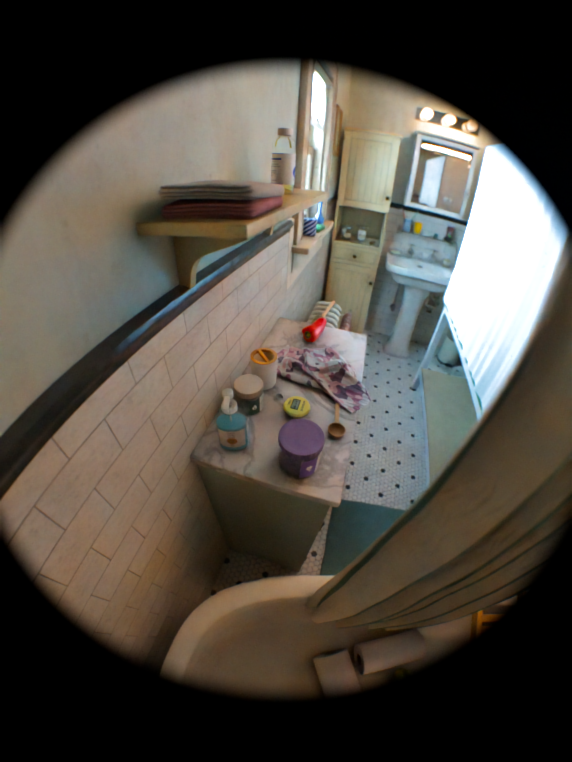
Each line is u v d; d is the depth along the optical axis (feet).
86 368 0.975
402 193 6.178
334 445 2.229
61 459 0.936
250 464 2.067
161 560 1.909
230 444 2.084
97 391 1.088
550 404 0.416
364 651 2.237
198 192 0.999
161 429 1.652
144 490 1.574
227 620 1.972
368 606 1.186
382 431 5.921
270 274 2.961
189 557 2.471
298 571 3.750
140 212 1.083
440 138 4.633
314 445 1.833
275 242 2.846
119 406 1.247
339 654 2.219
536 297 2.176
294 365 2.904
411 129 5.029
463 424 5.112
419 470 5.183
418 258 7.025
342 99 4.326
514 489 0.509
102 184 0.831
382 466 5.258
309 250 3.454
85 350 1.019
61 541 0.940
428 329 8.330
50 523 0.882
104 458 1.195
